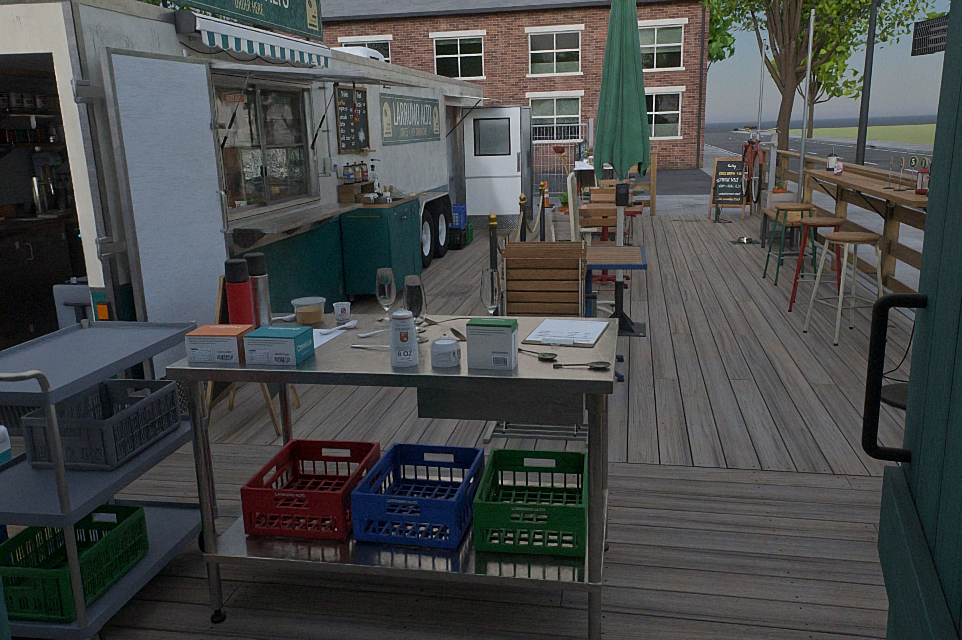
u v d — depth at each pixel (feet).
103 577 8.078
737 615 8.252
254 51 16.602
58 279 20.073
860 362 16.513
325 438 13.284
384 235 22.541
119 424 8.310
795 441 12.602
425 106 31.734
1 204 20.863
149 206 13.149
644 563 9.250
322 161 21.416
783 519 10.182
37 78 19.861
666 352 17.623
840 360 16.689
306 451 9.716
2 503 7.606
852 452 12.141
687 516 10.315
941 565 2.374
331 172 22.059
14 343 18.715
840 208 25.783
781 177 32.452
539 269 13.126
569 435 13.076
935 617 2.205
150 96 13.107
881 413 13.687
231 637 8.150
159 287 13.451
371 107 25.329
